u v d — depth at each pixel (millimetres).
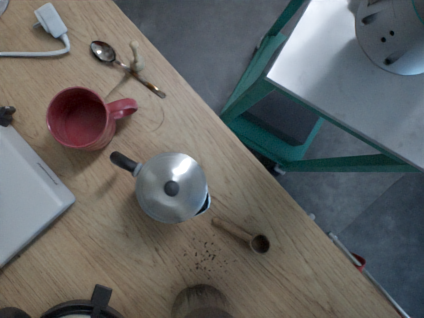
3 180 571
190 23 1549
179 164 477
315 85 659
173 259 628
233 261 627
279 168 1422
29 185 570
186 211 476
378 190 1526
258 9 1549
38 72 638
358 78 659
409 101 658
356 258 781
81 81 637
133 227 630
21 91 637
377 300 625
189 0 1551
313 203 1526
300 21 662
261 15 1548
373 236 1521
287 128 1214
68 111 629
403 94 658
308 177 1529
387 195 1526
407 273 1516
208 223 629
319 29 662
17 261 629
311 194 1527
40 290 627
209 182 631
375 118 657
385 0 607
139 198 479
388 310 624
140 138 634
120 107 551
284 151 1313
